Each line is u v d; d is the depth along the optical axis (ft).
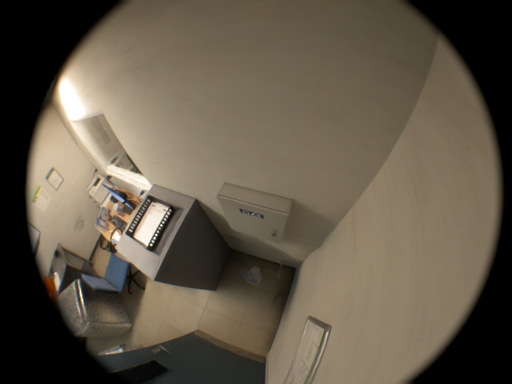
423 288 0.473
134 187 4.998
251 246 5.371
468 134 0.314
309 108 1.220
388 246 0.975
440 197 0.540
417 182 0.782
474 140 0.277
